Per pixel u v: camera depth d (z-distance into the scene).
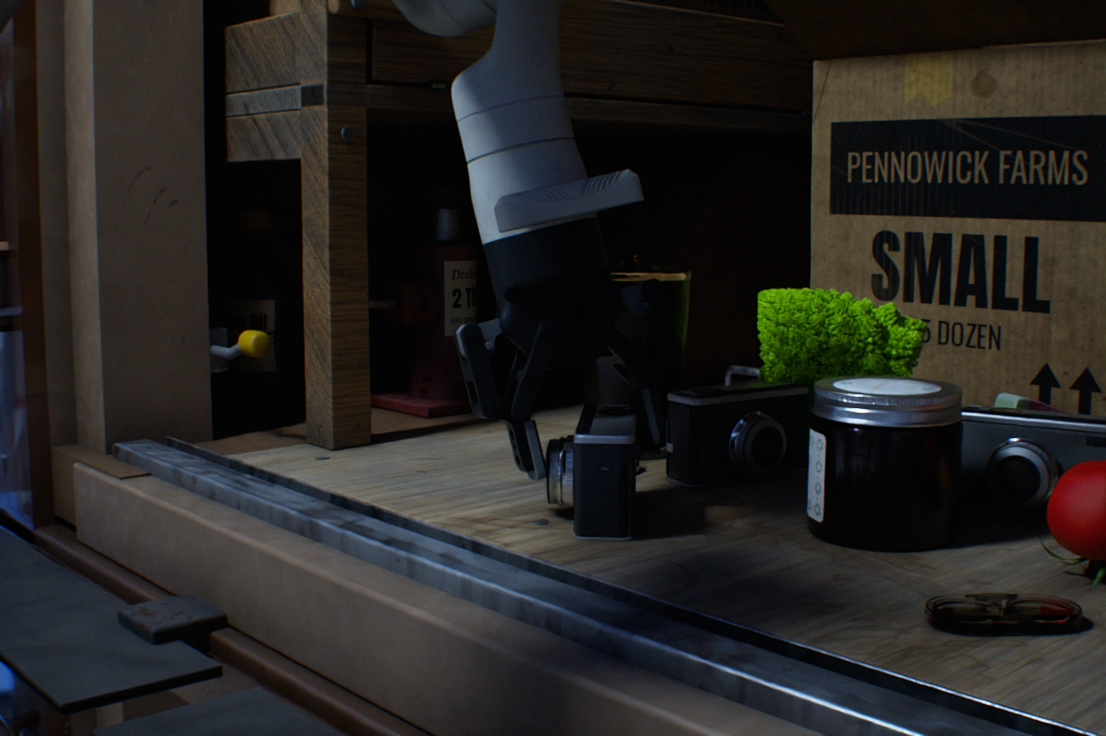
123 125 1.043
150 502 0.926
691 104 1.321
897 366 0.991
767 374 1.037
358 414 1.042
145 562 0.943
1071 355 1.054
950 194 1.124
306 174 1.020
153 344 1.082
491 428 1.131
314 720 0.711
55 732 0.684
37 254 1.069
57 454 1.082
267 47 1.051
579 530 0.767
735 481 0.923
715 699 0.560
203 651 0.817
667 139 1.597
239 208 1.379
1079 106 1.029
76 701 0.719
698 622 0.636
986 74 1.087
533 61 0.776
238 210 1.378
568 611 0.638
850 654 0.576
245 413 1.271
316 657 0.763
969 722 0.498
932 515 0.742
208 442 1.122
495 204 0.782
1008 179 1.082
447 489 0.898
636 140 1.635
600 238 0.803
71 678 0.753
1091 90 1.020
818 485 0.766
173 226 1.084
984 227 1.103
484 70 0.774
